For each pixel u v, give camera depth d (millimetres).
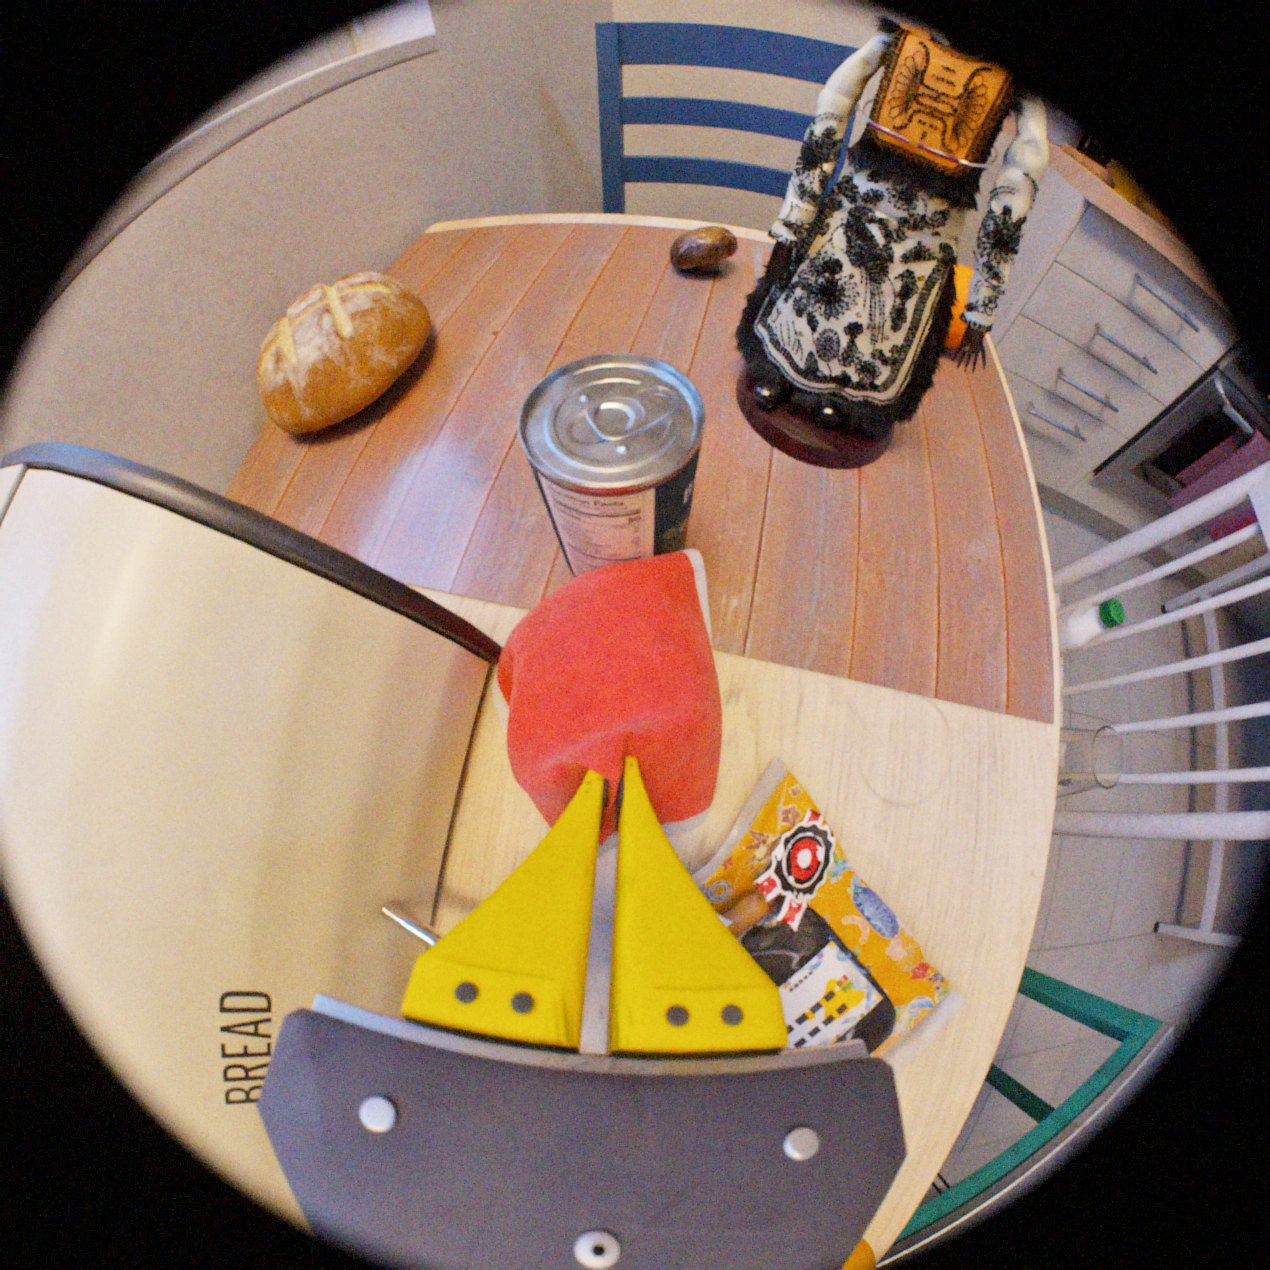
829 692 222
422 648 170
